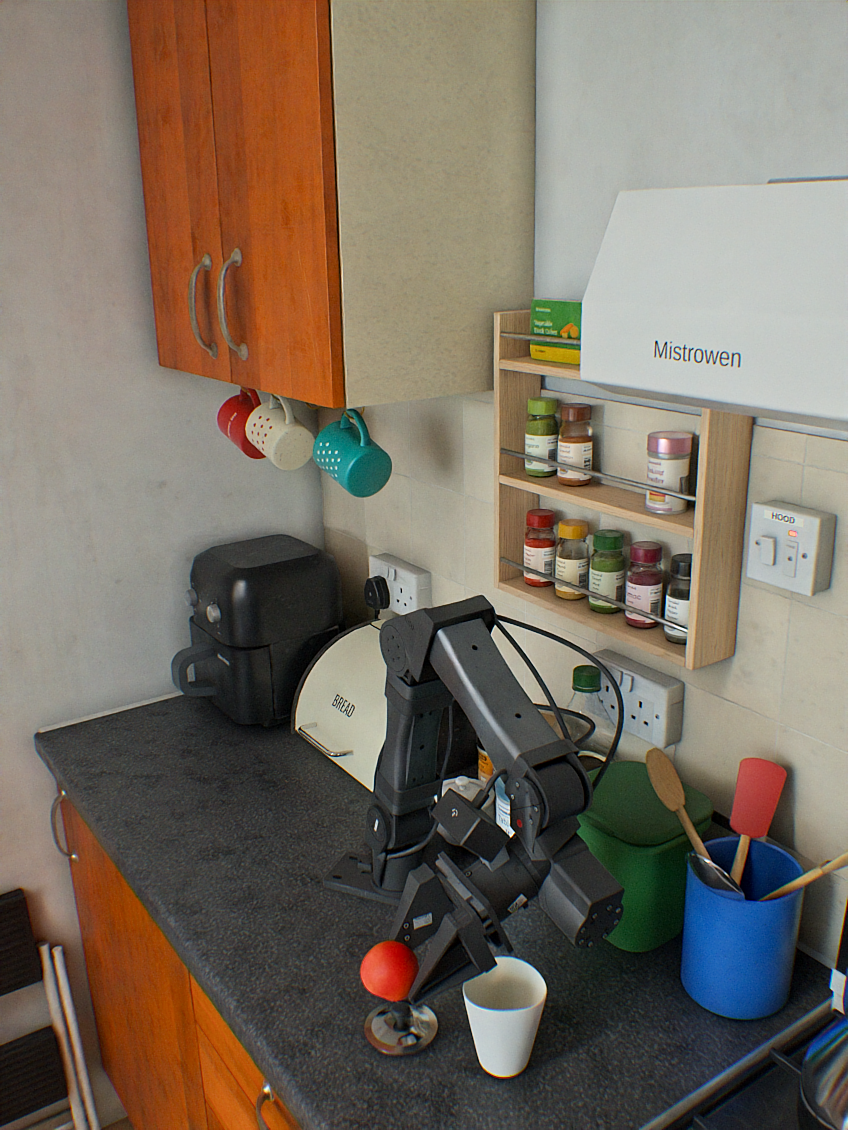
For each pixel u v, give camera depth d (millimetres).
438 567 1711
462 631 1084
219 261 1454
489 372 1387
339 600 1806
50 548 1725
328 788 1592
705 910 1084
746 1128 985
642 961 1199
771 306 546
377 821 1274
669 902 1201
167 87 1489
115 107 1608
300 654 1772
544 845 983
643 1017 1112
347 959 1213
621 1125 975
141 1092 1765
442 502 1664
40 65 1531
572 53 1253
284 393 1365
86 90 1577
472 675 1054
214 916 1293
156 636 1877
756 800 1160
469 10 1233
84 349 1676
